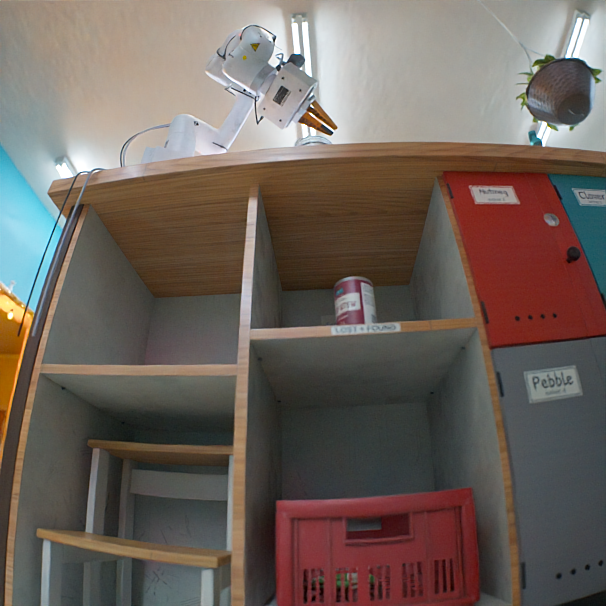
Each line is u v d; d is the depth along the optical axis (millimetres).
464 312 704
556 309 621
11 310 3571
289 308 1188
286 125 887
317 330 662
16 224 3747
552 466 495
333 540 513
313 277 1157
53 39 2552
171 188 846
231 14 2585
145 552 524
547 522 455
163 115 3371
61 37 2552
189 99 3246
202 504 924
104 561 754
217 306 1211
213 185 844
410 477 920
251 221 790
